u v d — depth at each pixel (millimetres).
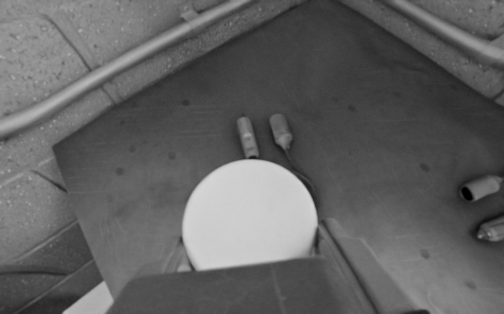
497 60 368
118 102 479
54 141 441
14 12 315
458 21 405
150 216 361
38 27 328
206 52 521
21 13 318
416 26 467
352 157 387
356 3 547
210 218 122
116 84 449
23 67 345
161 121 438
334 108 431
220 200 126
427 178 364
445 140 391
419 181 363
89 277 803
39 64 352
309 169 381
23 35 327
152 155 407
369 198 356
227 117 435
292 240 118
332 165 382
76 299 844
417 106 424
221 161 396
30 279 641
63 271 705
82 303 359
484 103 421
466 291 294
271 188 129
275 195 128
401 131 403
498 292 294
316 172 378
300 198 127
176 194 374
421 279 303
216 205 125
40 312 769
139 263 332
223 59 500
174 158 403
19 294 659
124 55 401
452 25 397
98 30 370
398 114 419
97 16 356
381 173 372
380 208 349
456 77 451
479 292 293
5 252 541
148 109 452
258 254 115
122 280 322
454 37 393
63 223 581
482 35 392
